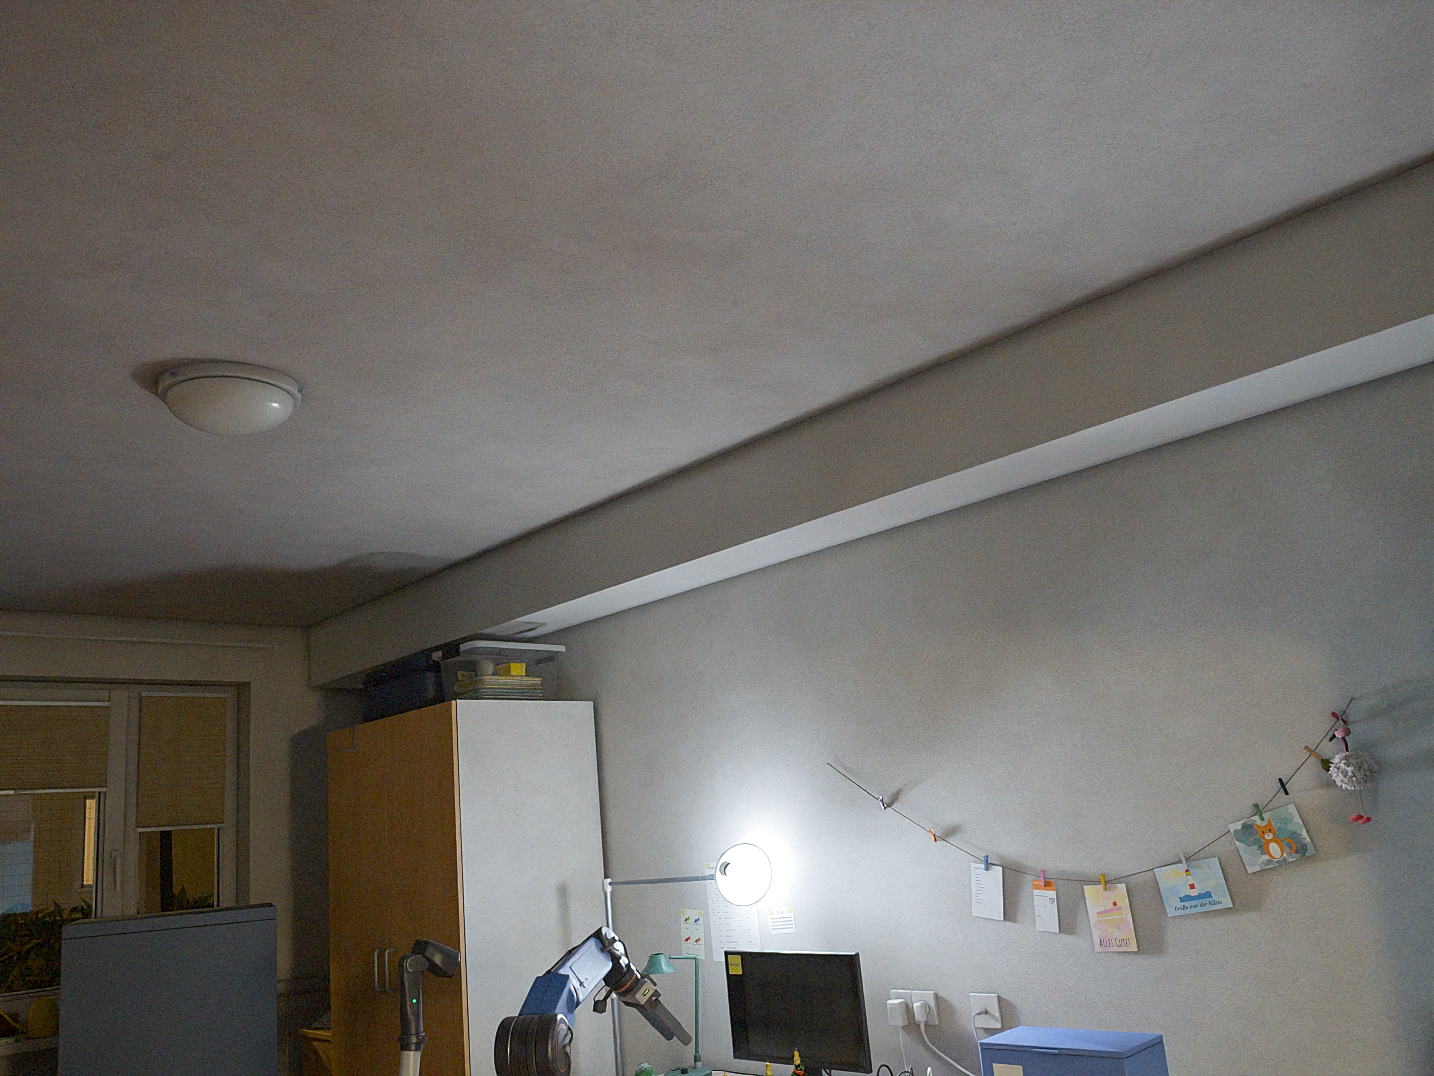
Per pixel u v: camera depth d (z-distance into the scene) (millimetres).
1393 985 2144
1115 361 2420
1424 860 2131
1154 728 2549
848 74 1636
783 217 2015
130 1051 3351
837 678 3238
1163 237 2211
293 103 1584
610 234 2019
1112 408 2414
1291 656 2352
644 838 3760
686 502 3376
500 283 2159
